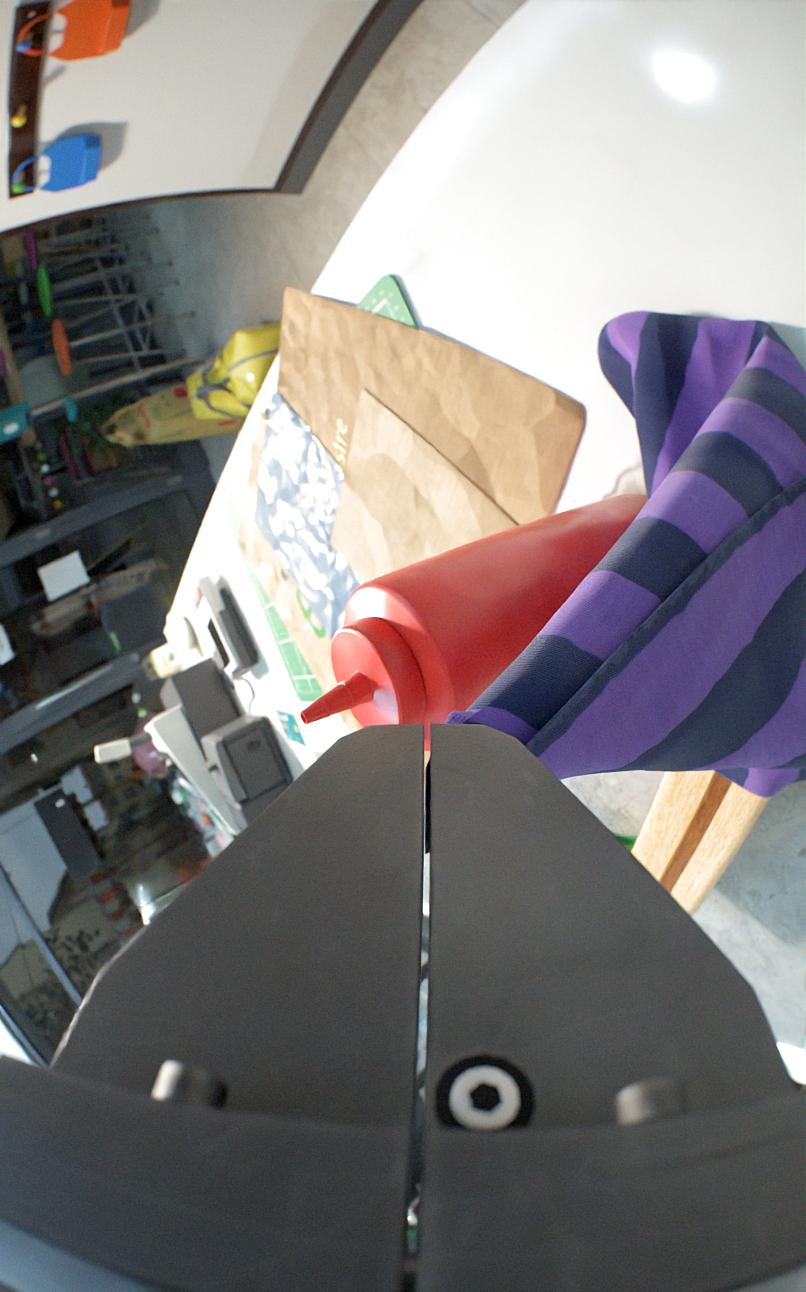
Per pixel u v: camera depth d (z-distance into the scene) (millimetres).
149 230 2013
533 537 163
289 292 314
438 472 296
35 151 534
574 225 143
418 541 346
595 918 51
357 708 166
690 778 208
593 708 99
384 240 222
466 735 88
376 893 57
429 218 192
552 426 220
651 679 102
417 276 225
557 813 68
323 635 551
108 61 368
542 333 193
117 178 781
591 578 107
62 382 2845
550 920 52
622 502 191
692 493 104
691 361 138
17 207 688
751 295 109
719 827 203
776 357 104
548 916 52
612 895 54
